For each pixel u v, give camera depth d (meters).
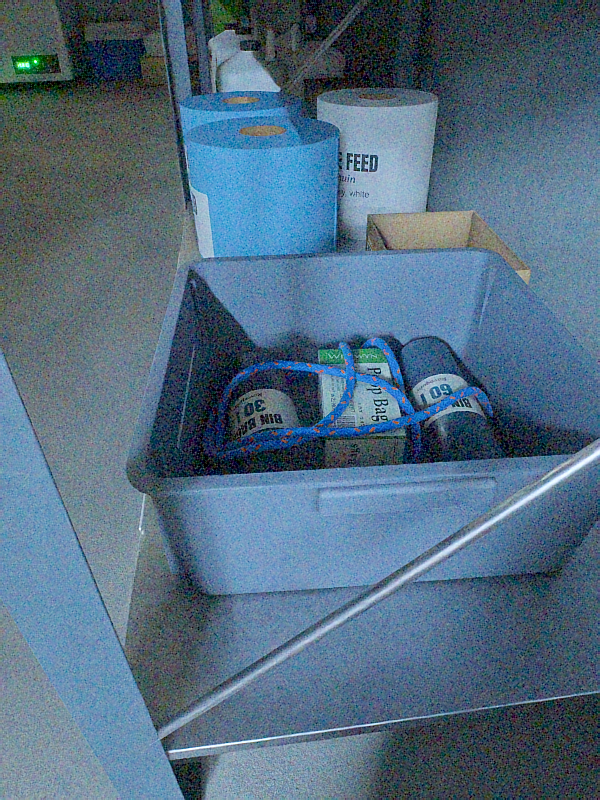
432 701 0.331
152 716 0.327
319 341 0.590
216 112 0.791
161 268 1.132
